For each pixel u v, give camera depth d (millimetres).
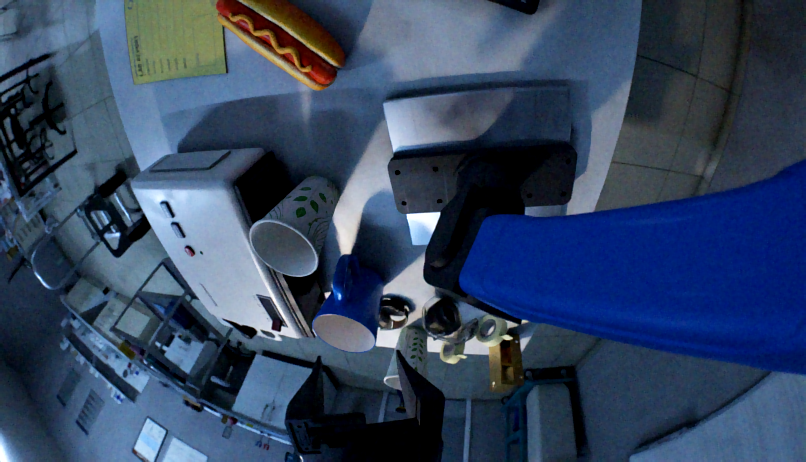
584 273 102
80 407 1793
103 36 238
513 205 231
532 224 148
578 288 101
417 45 243
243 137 329
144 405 2272
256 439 2293
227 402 2566
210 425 2318
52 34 766
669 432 744
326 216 311
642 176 989
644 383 1109
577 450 1539
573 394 1936
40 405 1342
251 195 280
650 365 1110
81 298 2895
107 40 243
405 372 228
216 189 259
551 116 248
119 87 295
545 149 259
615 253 92
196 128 329
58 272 3237
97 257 2632
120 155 1374
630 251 85
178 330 1677
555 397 1818
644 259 78
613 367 1485
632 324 73
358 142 314
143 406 2255
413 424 174
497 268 153
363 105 287
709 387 617
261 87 286
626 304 77
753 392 350
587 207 316
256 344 2669
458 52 241
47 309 2763
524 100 244
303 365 2617
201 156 302
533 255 136
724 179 746
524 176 281
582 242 111
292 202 287
